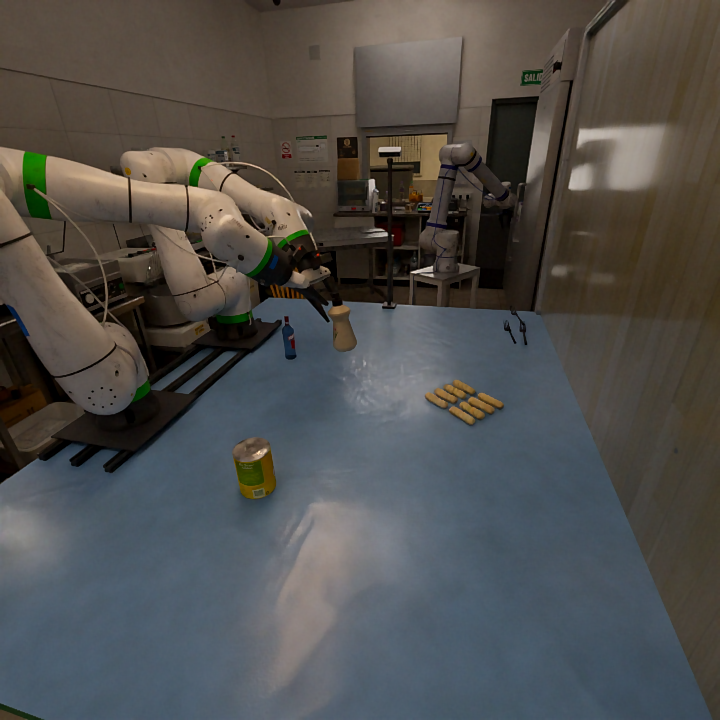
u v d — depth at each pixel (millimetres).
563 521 752
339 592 640
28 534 759
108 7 2738
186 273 1240
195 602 632
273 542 728
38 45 2325
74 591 654
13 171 734
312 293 1059
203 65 3734
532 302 2439
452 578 656
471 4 4134
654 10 833
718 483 511
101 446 982
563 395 1143
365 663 549
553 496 807
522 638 572
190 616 613
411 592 637
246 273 933
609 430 872
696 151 629
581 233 1216
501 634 577
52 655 569
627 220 876
